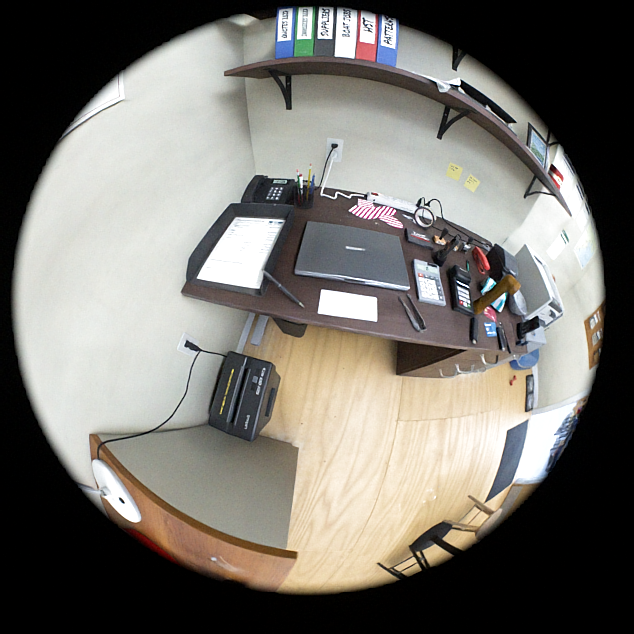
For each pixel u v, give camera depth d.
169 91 0.124
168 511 0.076
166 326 0.454
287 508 0.224
